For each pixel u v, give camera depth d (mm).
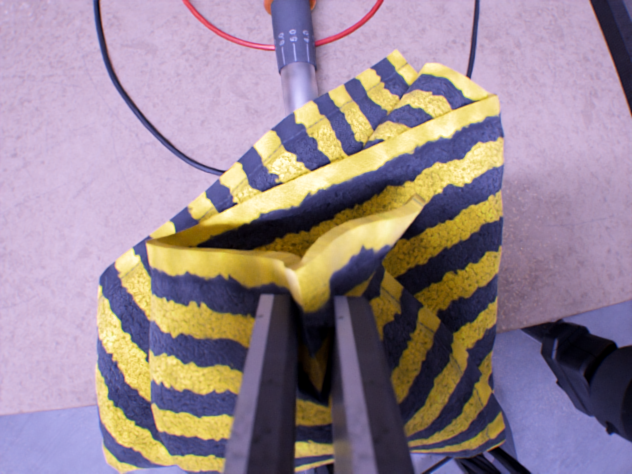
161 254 134
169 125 193
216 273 120
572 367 387
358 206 155
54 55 196
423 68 184
